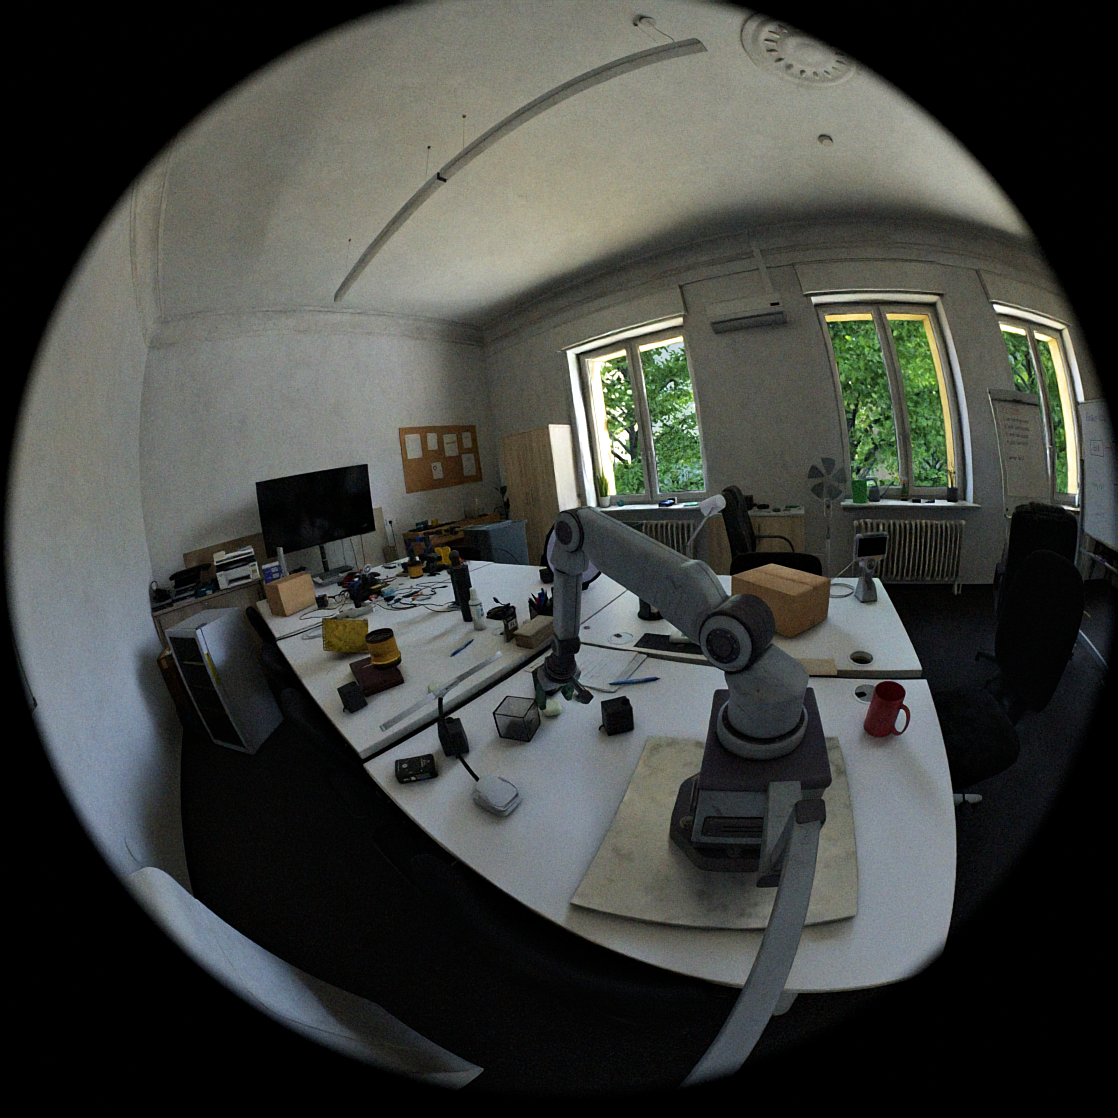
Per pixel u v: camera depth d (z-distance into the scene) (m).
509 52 0.456
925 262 1.262
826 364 2.436
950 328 1.419
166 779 0.666
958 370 1.530
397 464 3.948
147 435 1.543
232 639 1.497
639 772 0.595
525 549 3.747
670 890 0.322
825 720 0.596
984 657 0.988
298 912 0.492
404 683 1.008
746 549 2.171
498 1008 0.315
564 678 0.727
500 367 4.796
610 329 3.577
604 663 1.069
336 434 3.310
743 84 0.531
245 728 1.374
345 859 0.850
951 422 1.846
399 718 0.461
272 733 1.618
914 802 0.274
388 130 0.880
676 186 1.801
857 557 1.049
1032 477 0.899
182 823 0.553
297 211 1.253
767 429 2.973
